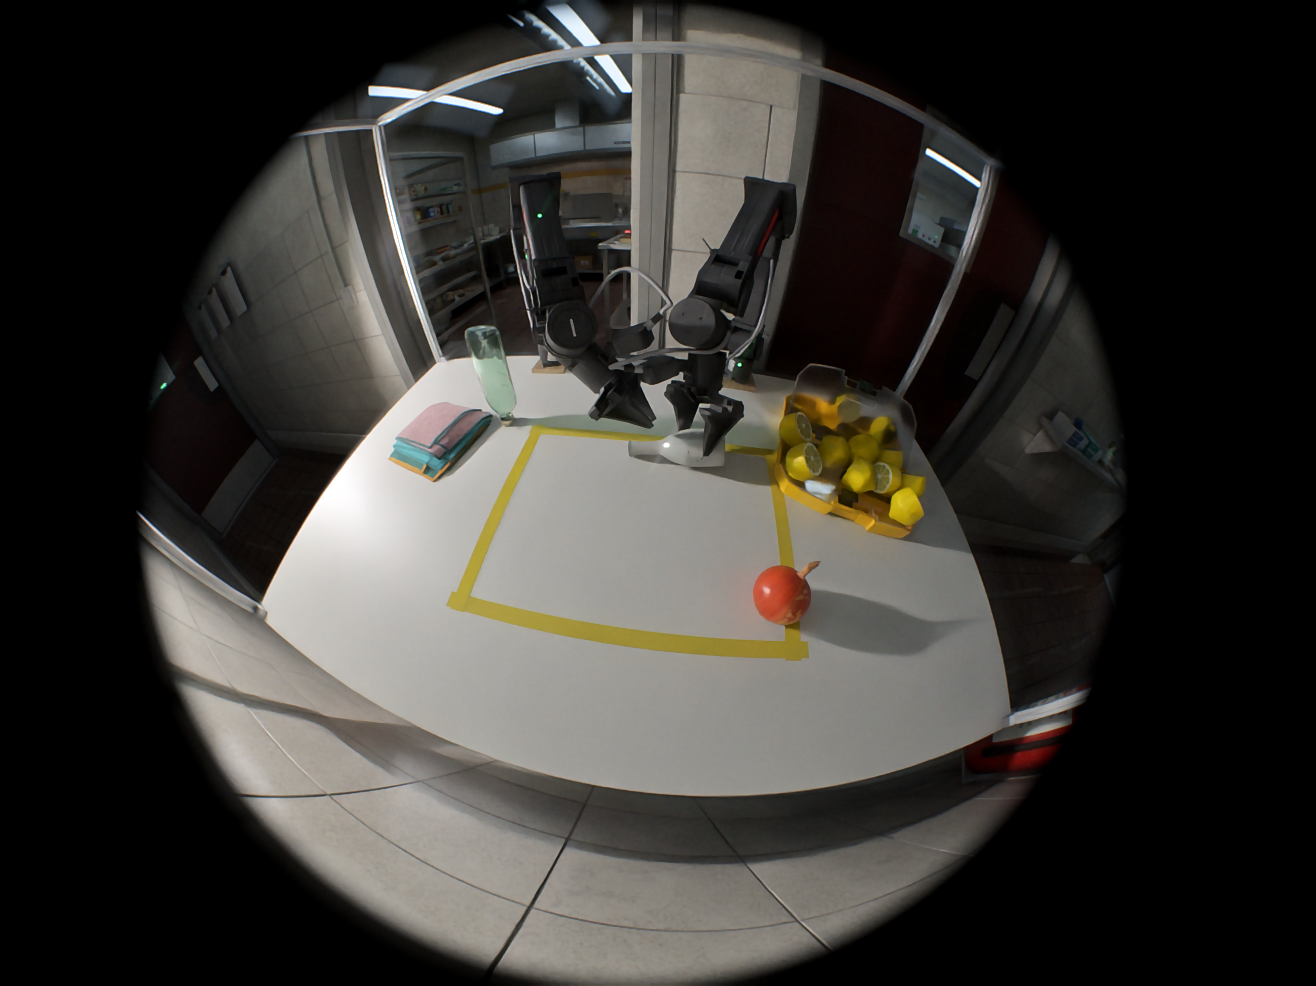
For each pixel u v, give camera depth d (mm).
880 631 329
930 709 247
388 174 345
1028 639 845
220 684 142
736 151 402
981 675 253
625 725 281
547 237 348
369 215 554
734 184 466
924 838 149
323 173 347
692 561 406
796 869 186
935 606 339
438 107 1366
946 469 937
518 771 529
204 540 836
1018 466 757
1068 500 724
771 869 198
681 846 285
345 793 161
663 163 450
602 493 476
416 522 436
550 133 2214
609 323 2426
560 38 634
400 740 421
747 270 333
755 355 608
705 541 425
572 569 397
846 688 289
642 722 283
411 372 1025
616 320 2508
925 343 510
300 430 1487
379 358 978
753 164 417
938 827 158
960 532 422
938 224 2096
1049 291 286
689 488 484
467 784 359
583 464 514
